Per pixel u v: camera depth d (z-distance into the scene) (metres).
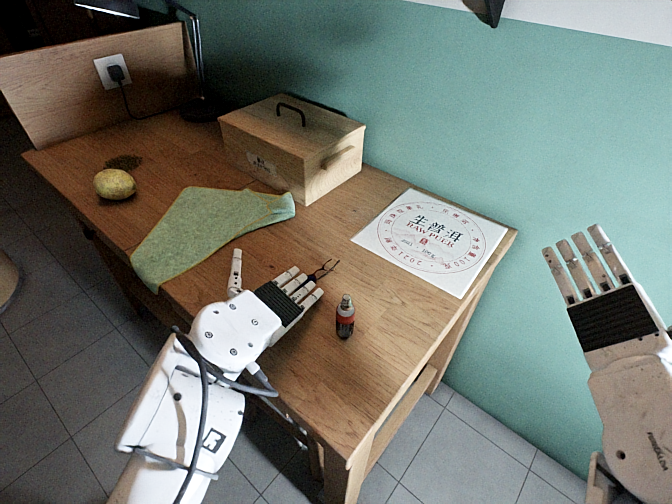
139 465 0.305
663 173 0.592
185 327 1.264
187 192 0.892
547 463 1.155
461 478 1.121
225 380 0.339
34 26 2.879
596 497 0.319
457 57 0.706
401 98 0.833
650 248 0.663
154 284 0.686
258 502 1.066
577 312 0.425
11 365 1.361
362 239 0.782
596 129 0.620
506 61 0.655
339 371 0.561
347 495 0.732
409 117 0.846
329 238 0.783
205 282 0.686
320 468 1.051
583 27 0.561
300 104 0.971
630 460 0.299
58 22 1.567
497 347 1.059
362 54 0.839
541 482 1.117
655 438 0.293
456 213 0.854
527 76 0.646
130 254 0.736
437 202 0.884
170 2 0.998
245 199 0.862
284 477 1.114
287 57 0.995
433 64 0.744
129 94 1.143
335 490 0.770
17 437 1.180
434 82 0.763
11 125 2.777
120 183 0.824
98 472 1.113
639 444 0.299
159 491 0.299
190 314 0.636
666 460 0.282
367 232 0.799
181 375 0.350
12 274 1.608
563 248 0.471
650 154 0.590
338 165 0.885
